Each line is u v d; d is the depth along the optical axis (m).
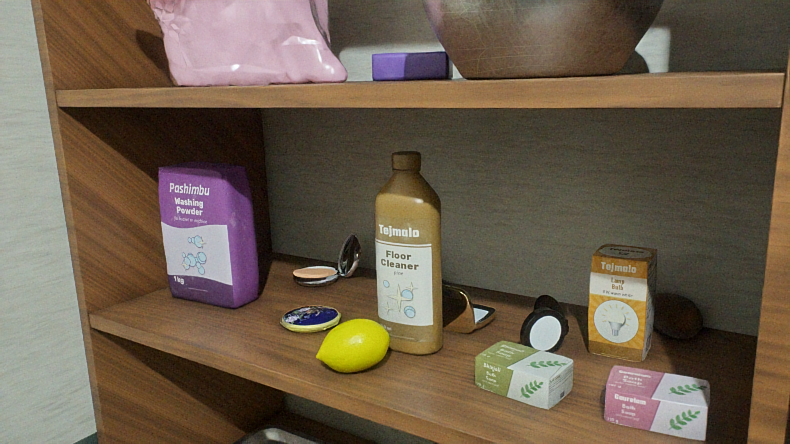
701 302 0.827
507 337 0.803
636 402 0.586
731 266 0.798
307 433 1.226
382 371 0.721
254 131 1.169
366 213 1.106
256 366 0.746
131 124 0.962
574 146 0.878
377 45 1.023
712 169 0.788
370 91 0.575
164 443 1.073
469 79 0.642
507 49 0.565
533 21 0.539
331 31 1.068
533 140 0.909
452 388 0.677
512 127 0.923
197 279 0.947
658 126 0.812
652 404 0.580
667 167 0.816
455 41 0.598
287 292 0.998
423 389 0.677
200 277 0.943
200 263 0.936
